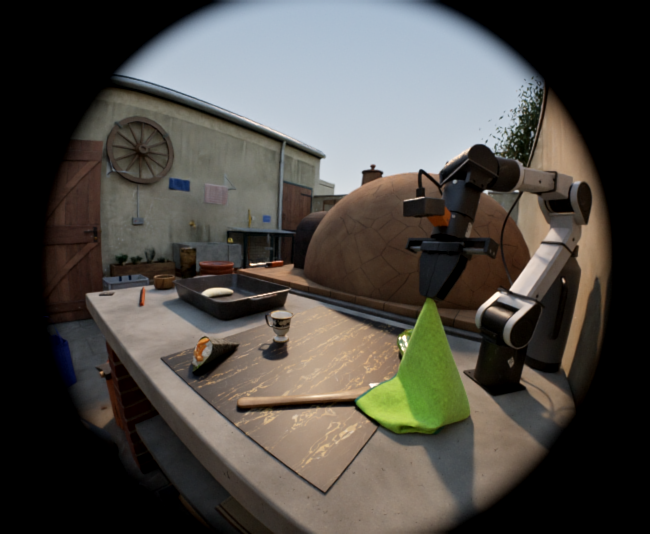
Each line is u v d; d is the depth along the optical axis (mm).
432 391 348
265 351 557
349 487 254
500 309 455
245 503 260
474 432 337
